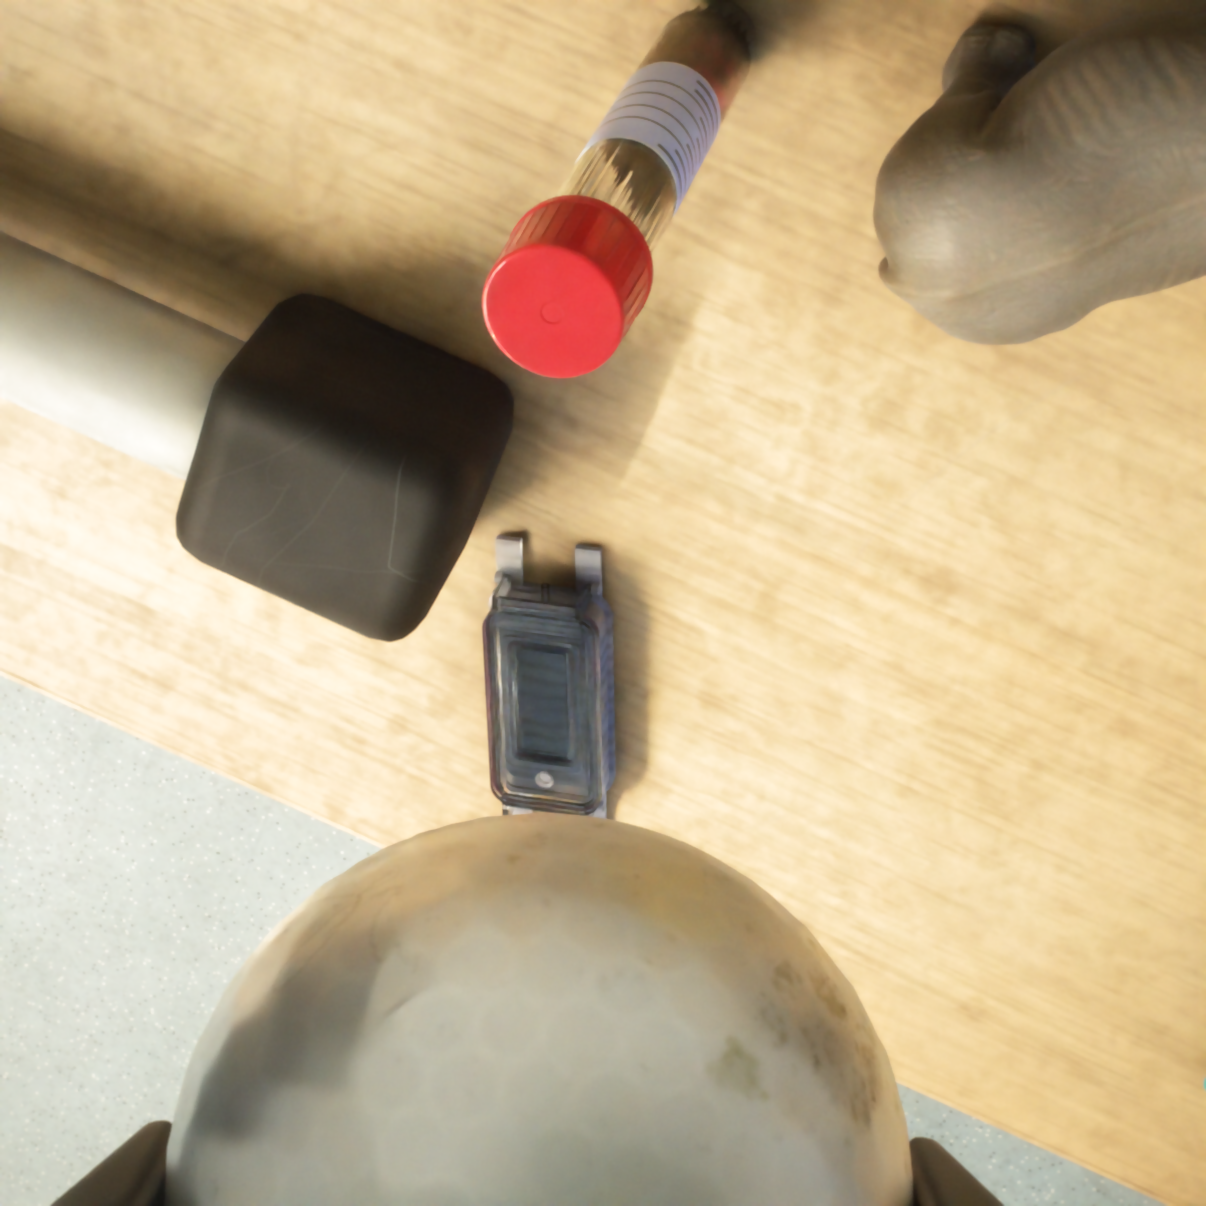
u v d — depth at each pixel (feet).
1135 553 1.417
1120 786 1.509
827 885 1.613
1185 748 1.482
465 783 1.646
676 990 0.403
